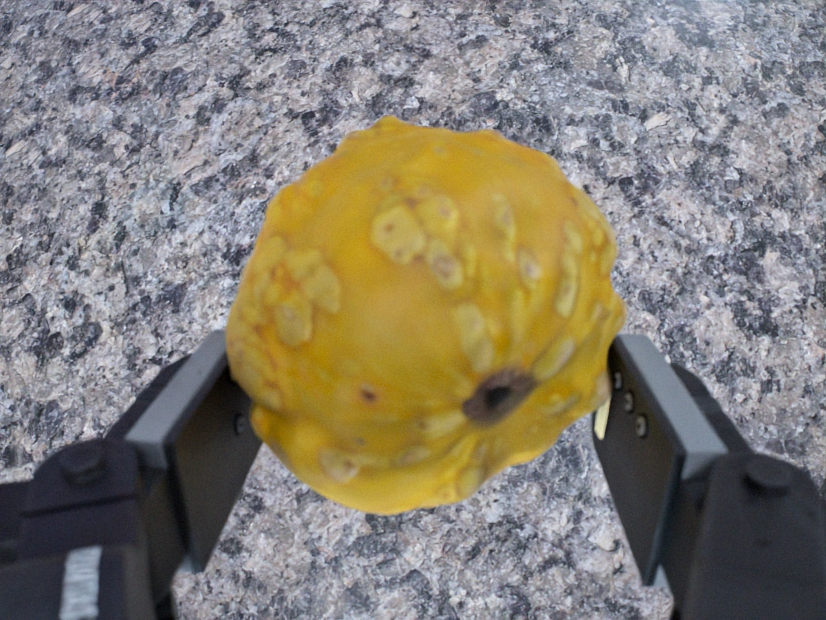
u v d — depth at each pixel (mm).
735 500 58
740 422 245
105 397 274
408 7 326
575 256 78
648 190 280
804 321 255
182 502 75
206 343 97
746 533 54
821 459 237
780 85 292
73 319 287
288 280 76
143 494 66
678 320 261
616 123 292
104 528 55
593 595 231
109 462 65
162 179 306
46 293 293
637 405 83
